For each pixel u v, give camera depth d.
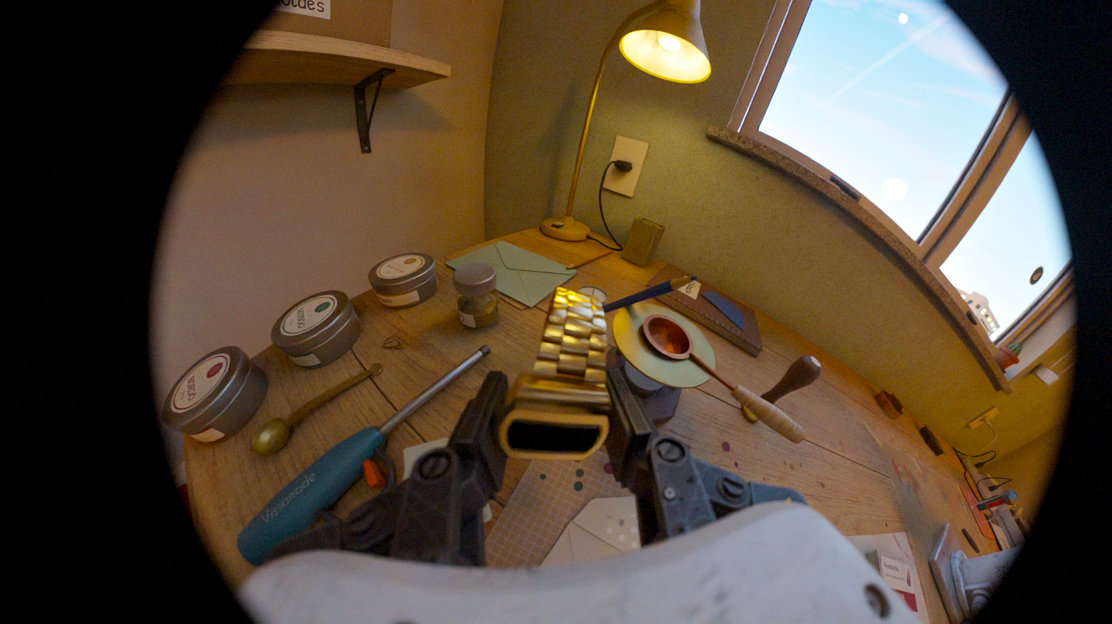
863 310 0.327
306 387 0.080
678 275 0.383
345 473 0.058
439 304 0.189
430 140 0.320
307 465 0.054
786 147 0.300
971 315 0.187
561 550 0.083
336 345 0.103
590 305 0.067
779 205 0.316
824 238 0.305
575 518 0.097
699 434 0.165
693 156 0.332
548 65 0.292
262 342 0.146
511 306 0.220
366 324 0.140
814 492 0.135
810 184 0.253
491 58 0.292
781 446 0.171
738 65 0.203
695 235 0.420
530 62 0.293
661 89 0.275
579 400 0.057
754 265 0.401
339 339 0.105
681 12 0.094
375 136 0.215
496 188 0.528
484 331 0.184
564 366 0.056
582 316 0.062
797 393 0.245
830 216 0.279
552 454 0.066
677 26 0.100
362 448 0.070
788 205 0.308
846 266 0.307
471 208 0.543
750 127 0.308
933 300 0.222
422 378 0.130
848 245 0.287
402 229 0.378
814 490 0.136
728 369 0.242
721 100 0.252
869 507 0.121
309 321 0.087
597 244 0.432
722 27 0.168
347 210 0.240
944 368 0.248
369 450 0.073
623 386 0.079
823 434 0.196
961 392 0.228
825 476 0.149
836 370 0.348
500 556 0.072
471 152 0.434
